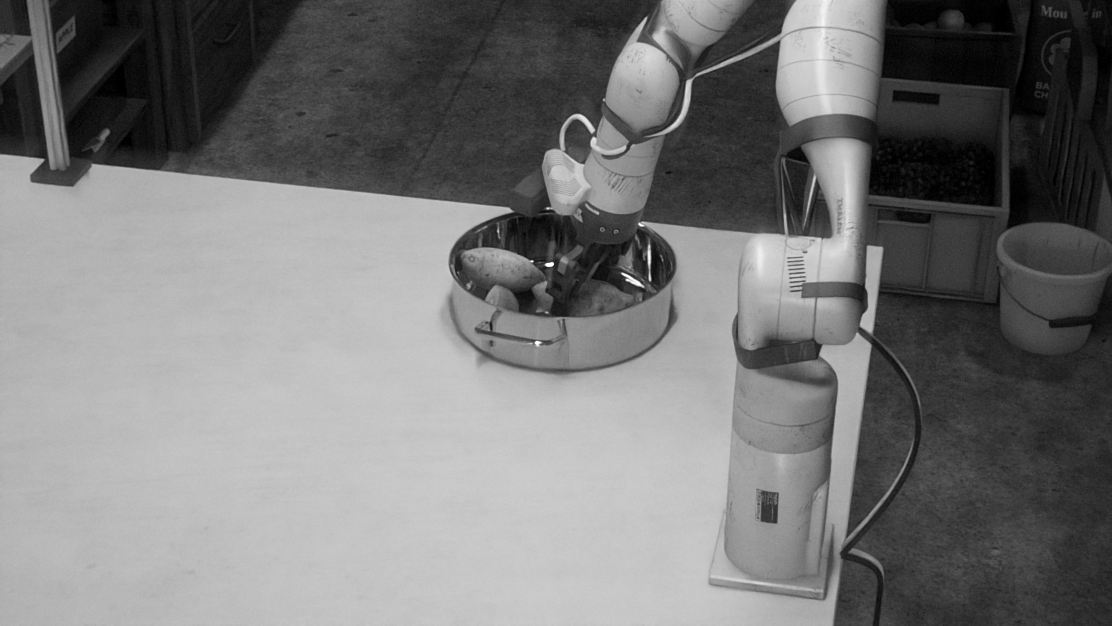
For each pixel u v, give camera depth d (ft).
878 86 5.550
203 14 14.647
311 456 6.428
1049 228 12.433
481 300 6.833
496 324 6.850
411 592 5.817
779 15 17.108
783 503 5.680
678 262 7.588
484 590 5.828
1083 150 13.006
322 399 6.726
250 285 7.408
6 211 7.918
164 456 6.422
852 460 6.430
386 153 14.655
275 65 16.077
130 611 5.732
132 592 5.808
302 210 7.944
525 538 6.051
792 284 5.331
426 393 6.763
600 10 17.180
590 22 16.937
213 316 7.206
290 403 6.702
